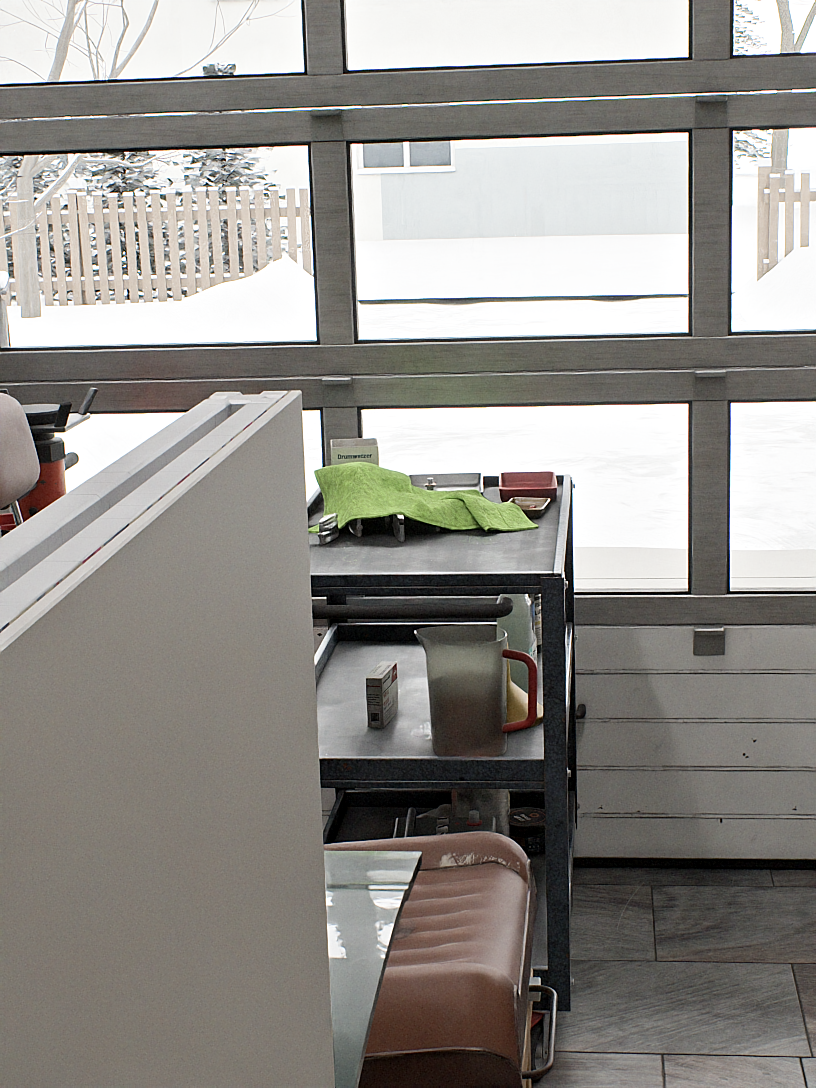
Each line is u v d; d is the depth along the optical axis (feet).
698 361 11.451
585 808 12.229
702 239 11.272
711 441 11.560
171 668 2.097
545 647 9.026
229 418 2.715
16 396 11.990
